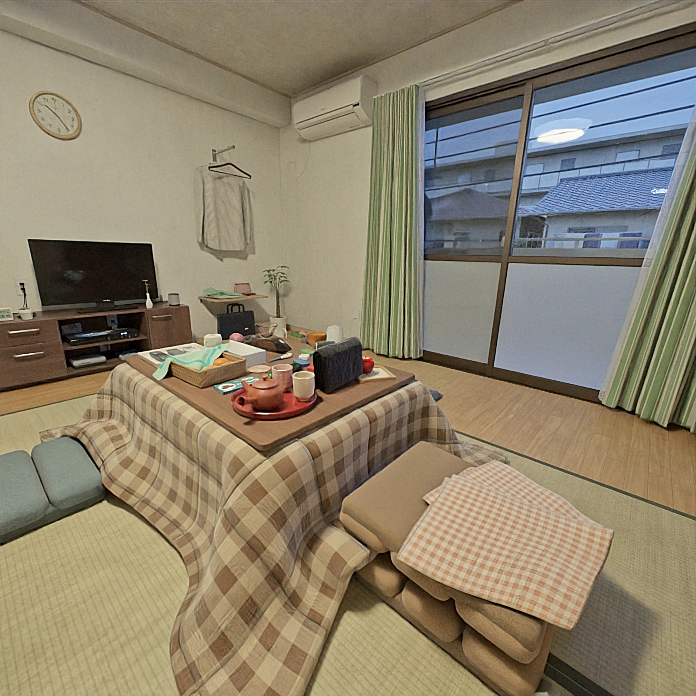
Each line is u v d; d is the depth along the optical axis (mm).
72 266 2355
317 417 1005
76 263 2368
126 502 1169
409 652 783
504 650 668
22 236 2311
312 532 943
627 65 1818
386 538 837
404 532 835
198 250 3210
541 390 2371
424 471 1065
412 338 2874
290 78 3050
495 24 2152
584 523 855
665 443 1716
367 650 785
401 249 2737
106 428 1425
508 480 1028
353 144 3019
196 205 3024
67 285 2354
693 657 786
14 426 1726
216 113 3097
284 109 3381
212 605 759
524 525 849
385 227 2798
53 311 2444
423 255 2775
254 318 3817
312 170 3395
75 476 1196
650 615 878
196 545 995
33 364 2177
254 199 3540
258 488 834
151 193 2833
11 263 2296
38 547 1033
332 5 2144
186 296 3209
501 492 970
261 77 3045
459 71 2340
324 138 3221
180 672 700
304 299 3829
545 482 1392
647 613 883
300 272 3790
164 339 2750
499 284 2442
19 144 2220
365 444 1113
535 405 2126
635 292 1923
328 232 3406
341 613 864
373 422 1121
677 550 1078
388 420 1193
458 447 1458
